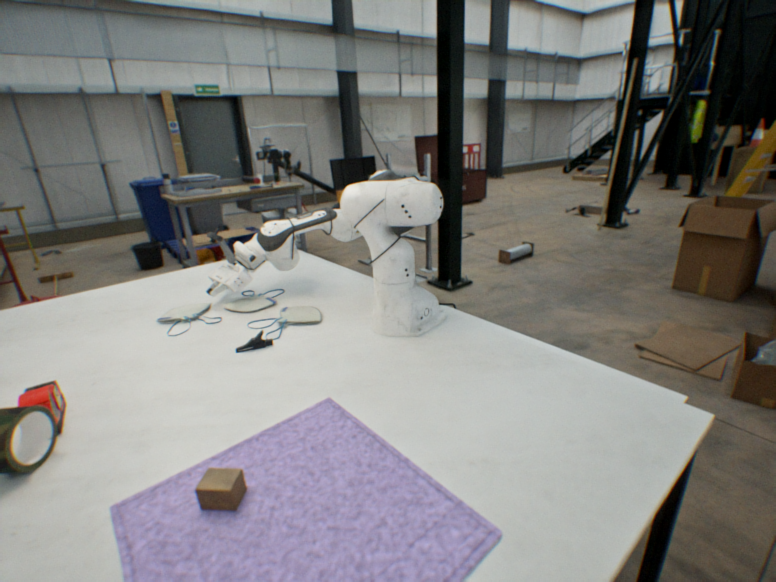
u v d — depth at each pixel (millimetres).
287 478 624
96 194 6429
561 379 840
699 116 7925
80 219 6379
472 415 748
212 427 749
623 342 2623
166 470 655
